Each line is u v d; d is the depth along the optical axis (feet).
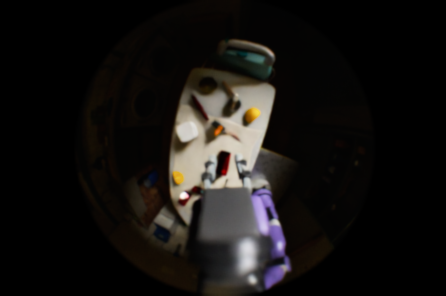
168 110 3.828
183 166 1.245
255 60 0.703
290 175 1.463
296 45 2.050
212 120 1.079
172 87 3.534
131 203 1.969
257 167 1.449
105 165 1.336
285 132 3.802
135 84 1.501
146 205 3.243
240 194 0.167
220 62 0.879
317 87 1.729
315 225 1.259
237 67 0.872
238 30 1.725
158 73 2.144
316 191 1.828
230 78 0.946
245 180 0.339
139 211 2.385
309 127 2.602
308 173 2.245
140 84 1.717
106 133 1.061
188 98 1.028
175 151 1.196
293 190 2.692
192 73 0.937
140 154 3.601
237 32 1.890
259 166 1.443
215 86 0.958
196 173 1.257
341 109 1.225
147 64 1.438
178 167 1.254
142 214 2.559
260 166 1.442
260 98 0.988
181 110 1.059
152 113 2.919
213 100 1.026
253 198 0.220
